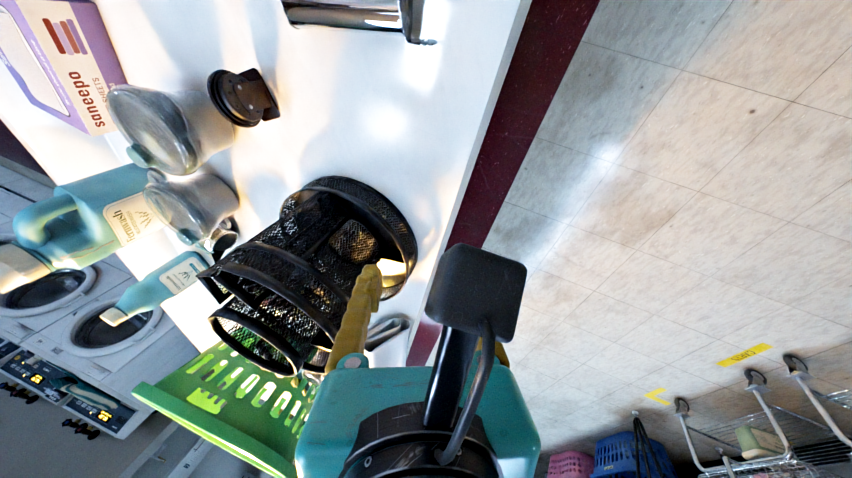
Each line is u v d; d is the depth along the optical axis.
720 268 1.078
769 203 0.898
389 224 0.351
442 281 0.073
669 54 0.767
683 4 0.704
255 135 0.380
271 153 0.391
